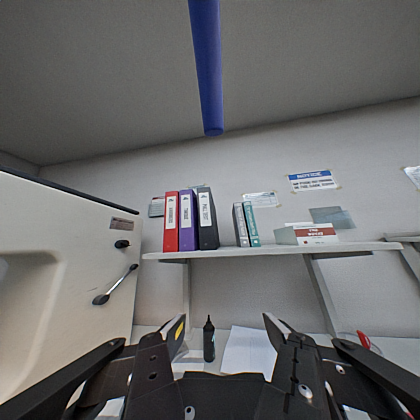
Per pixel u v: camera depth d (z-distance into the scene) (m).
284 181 0.664
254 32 0.457
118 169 0.921
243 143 0.802
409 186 0.554
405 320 0.418
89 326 0.297
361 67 0.570
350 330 0.432
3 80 0.546
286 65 0.549
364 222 0.536
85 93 0.608
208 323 0.378
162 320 0.540
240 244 0.383
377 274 0.471
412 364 0.305
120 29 0.435
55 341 0.240
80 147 0.926
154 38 0.458
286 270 0.525
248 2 0.399
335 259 0.509
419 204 0.524
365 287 0.464
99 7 0.393
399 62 0.560
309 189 0.625
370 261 0.487
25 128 0.762
